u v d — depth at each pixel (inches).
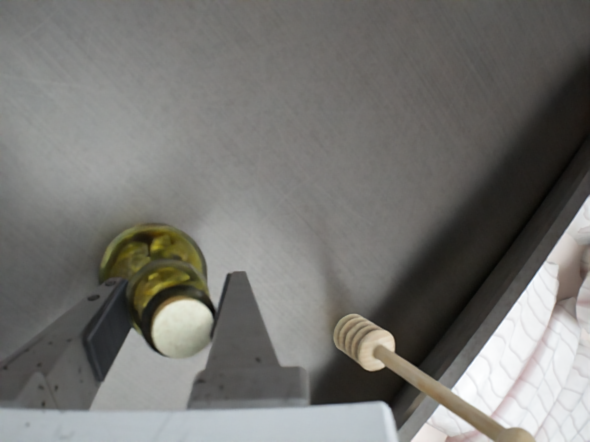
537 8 10.02
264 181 7.79
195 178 7.28
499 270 10.04
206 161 7.32
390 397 9.74
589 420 12.40
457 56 9.17
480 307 9.57
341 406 2.80
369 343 7.95
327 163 8.24
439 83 9.07
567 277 11.52
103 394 7.13
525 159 10.48
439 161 9.35
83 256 6.72
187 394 7.75
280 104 7.70
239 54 7.28
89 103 6.45
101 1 6.29
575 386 11.38
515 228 10.66
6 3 5.76
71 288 6.71
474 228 10.06
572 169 10.63
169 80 6.88
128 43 6.55
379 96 8.51
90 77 6.40
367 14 8.15
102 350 4.74
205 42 7.02
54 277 6.58
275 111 7.68
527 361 10.36
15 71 5.96
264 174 7.77
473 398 9.54
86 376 4.48
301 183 8.08
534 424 10.64
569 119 11.03
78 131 6.44
